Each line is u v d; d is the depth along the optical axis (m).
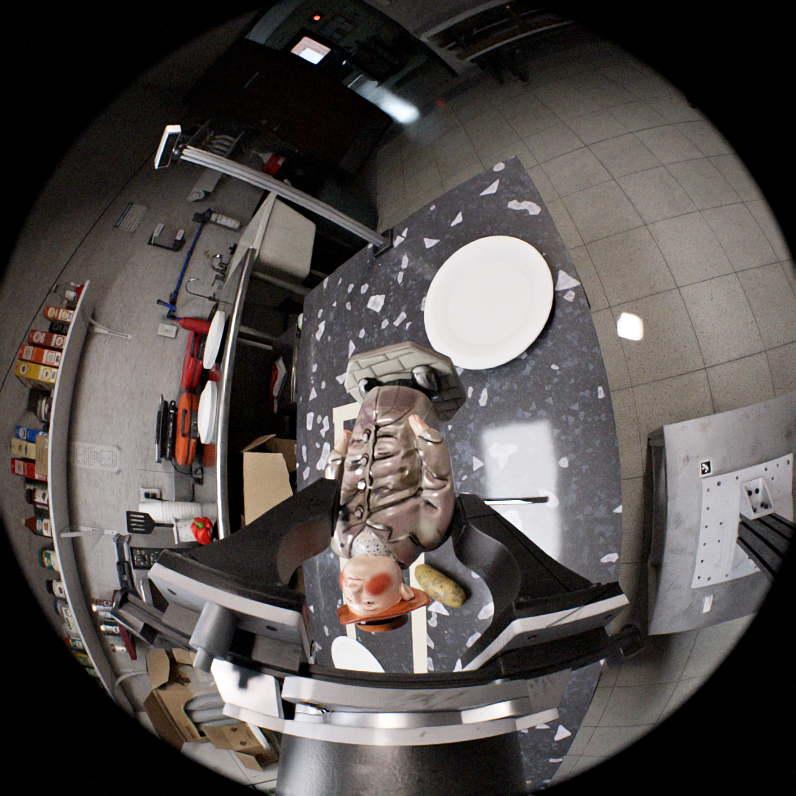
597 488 0.293
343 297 0.735
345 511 0.124
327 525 0.104
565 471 0.327
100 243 0.936
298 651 0.051
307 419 0.769
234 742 0.454
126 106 0.697
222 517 0.761
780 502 0.148
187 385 1.135
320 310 0.812
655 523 0.571
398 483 0.120
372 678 0.051
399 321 0.574
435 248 0.534
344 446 0.148
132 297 1.151
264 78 1.264
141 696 0.485
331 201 1.639
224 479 0.799
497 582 0.095
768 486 0.190
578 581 0.076
